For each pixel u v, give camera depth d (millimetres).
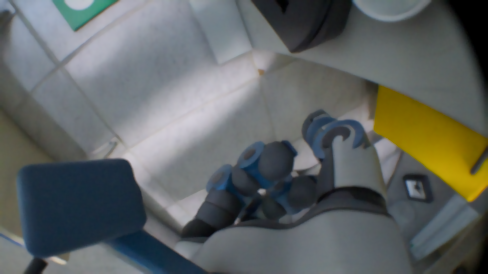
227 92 348
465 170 182
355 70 124
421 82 73
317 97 387
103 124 335
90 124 329
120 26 244
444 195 439
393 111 319
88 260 618
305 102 390
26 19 197
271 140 438
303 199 100
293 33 134
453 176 212
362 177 55
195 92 335
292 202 105
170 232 546
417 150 289
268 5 138
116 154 380
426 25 52
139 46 269
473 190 171
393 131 342
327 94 386
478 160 141
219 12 243
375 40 90
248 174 105
